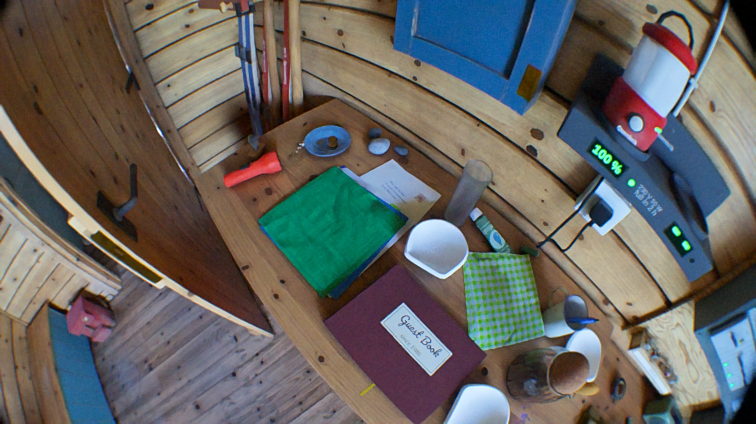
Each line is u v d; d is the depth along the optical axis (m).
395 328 0.381
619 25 0.155
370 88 0.654
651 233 0.254
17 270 0.380
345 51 0.629
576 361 0.230
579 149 0.236
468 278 0.453
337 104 0.750
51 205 0.904
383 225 0.510
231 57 0.971
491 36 0.270
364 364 0.348
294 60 0.685
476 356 0.352
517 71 0.270
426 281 0.453
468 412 0.310
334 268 0.457
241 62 0.953
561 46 0.251
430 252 0.473
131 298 1.130
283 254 0.473
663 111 0.128
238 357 1.056
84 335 0.819
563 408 0.294
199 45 0.808
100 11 0.320
